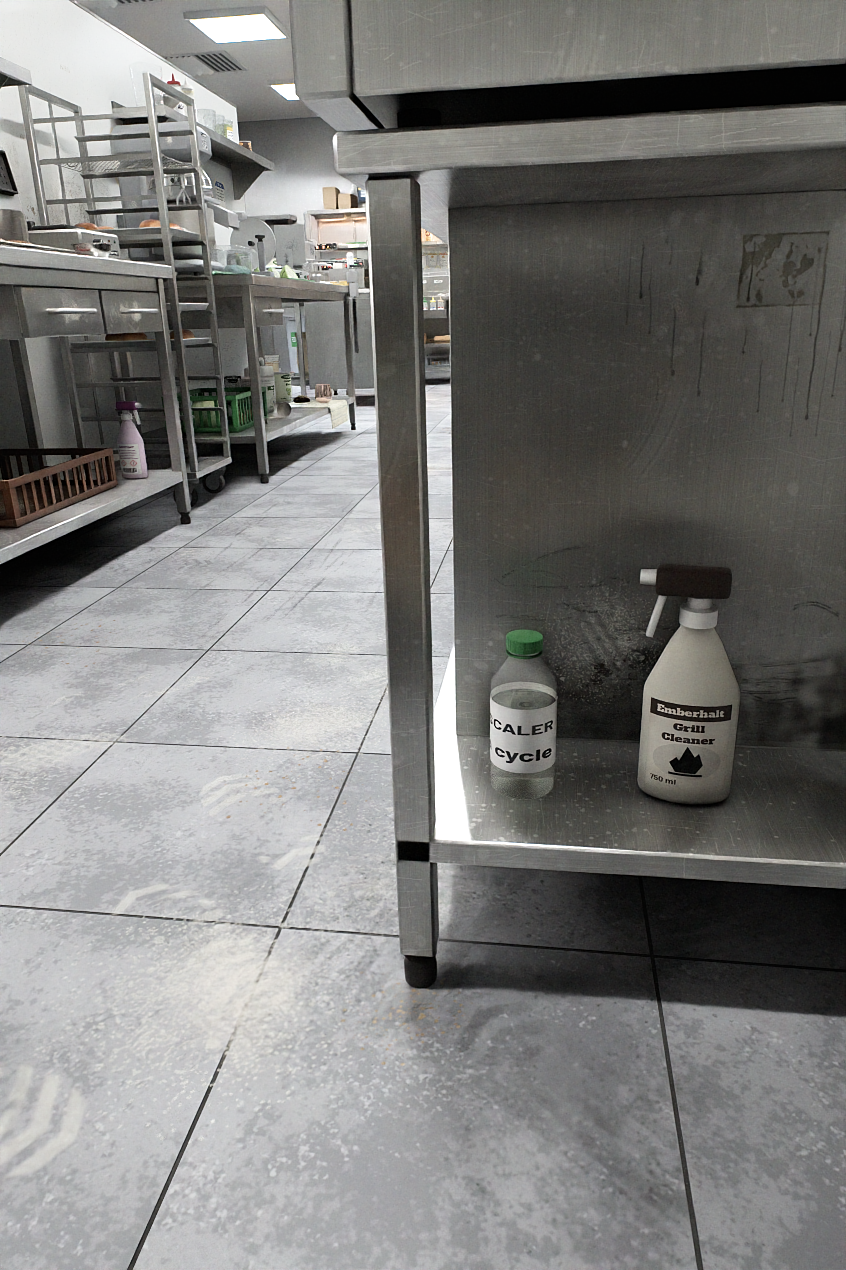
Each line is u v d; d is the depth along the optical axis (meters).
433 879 0.909
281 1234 0.706
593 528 0.986
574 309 0.907
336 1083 0.844
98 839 1.255
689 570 0.862
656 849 0.860
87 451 2.827
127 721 1.625
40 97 3.078
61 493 2.528
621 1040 0.884
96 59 3.649
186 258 3.738
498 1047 0.880
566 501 0.979
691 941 1.019
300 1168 0.760
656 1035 0.889
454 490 0.993
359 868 1.172
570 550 0.999
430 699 0.849
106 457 2.815
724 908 1.074
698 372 0.911
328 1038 0.897
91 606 2.295
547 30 0.601
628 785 0.978
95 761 1.482
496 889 1.121
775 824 0.896
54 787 1.400
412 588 0.793
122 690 1.763
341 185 9.314
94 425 3.705
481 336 0.930
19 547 2.171
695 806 0.933
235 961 1.008
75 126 3.503
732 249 0.866
